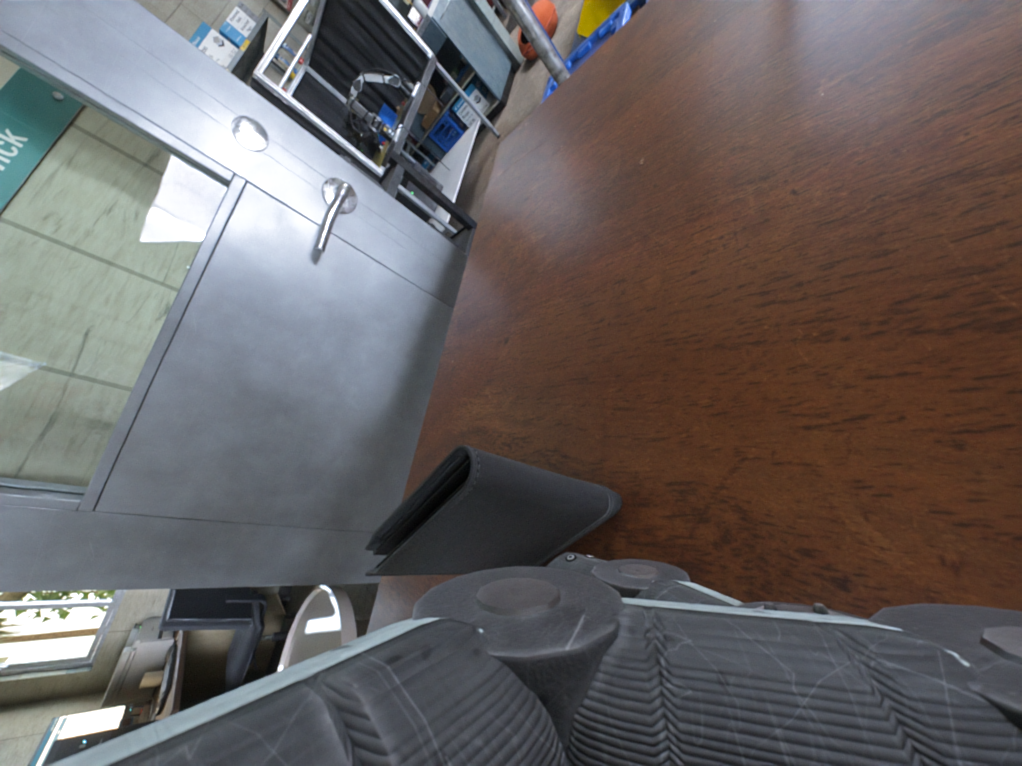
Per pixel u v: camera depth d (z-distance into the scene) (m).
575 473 0.244
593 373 0.263
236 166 0.496
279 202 0.536
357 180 0.597
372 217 0.624
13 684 1.940
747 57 0.256
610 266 0.289
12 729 1.794
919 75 0.169
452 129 3.679
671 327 0.227
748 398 0.179
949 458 0.123
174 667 1.815
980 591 0.109
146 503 0.510
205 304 0.506
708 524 0.173
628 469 0.215
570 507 0.173
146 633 2.167
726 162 0.238
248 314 0.541
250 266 0.530
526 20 0.659
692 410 0.199
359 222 0.612
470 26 2.829
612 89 0.382
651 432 0.213
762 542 0.155
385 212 0.636
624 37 0.402
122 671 2.008
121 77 0.412
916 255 0.149
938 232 0.146
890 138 0.170
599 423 0.243
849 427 0.147
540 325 0.332
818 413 0.156
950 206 0.145
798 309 0.176
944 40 0.166
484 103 3.172
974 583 0.111
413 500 0.158
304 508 0.654
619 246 0.289
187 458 0.530
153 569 0.530
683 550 0.178
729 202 0.226
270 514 0.619
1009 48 0.147
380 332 0.676
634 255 0.273
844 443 0.146
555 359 0.300
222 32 2.487
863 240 0.165
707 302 0.214
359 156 2.043
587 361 0.272
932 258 0.144
